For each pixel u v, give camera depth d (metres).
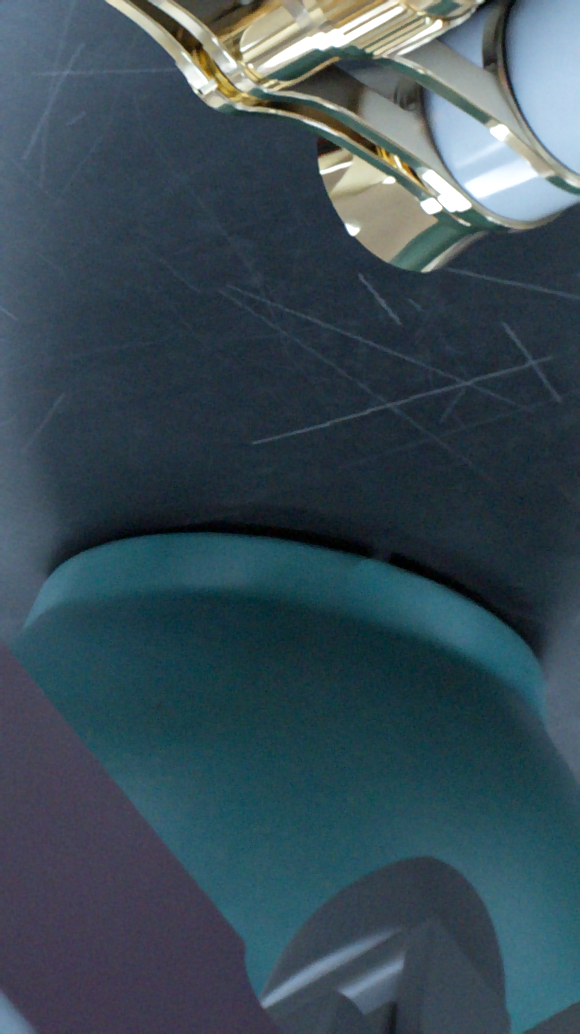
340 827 0.336
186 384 0.359
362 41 0.231
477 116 0.245
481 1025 0.215
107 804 0.107
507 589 0.393
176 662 0.364
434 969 0.214
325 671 0.362
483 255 0.312
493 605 0.400
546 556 0.380
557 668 0.415
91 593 0.398
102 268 0.337
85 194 0.322
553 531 0.372
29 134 0.313
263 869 0.330
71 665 0.371
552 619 0.399
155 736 0.349
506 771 0.359
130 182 0.317
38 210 0.328
